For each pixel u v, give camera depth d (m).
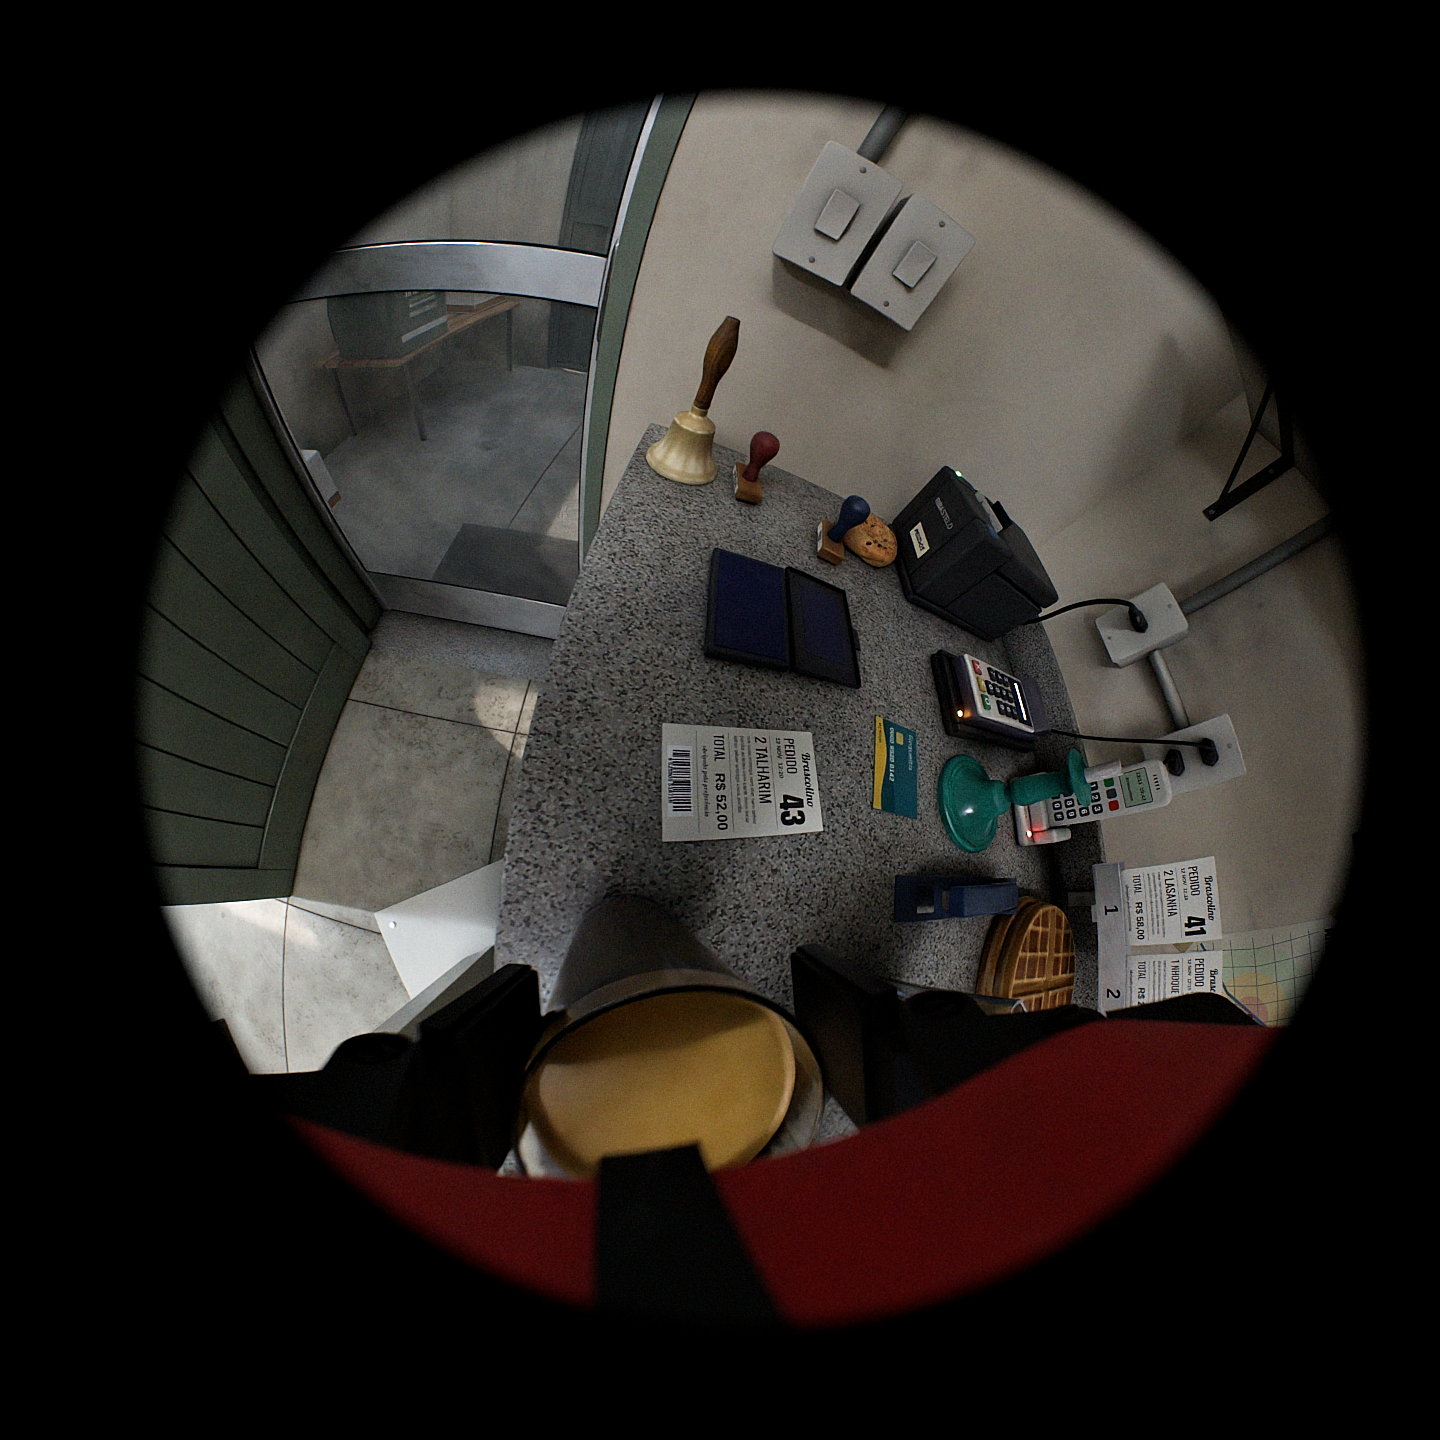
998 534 0.330
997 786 0.281
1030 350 0.232
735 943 0.191
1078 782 0.210
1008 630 0.426
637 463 0.305
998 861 0.312
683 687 0.239
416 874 0.688
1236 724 0.210
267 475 0.277
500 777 0.884
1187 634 0.269
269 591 0.374
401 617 0.874
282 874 0.449
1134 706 0.344
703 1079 0.056
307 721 0.562
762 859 0.218
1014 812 0.344
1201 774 0.228
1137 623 0.303
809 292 0.228
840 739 0.278
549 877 0.165
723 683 0.253
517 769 0.913
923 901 0.250
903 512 0.412
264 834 0.407
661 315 0.250
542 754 0.186
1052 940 0.259
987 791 0.285
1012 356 0.246
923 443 0.381
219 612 0.255
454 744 0.853
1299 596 0.129
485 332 0.287
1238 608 0.207
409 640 0.869
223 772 0.298
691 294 0.231
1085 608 0.425
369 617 0.783
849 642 0.321
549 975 0.145
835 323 0.257
